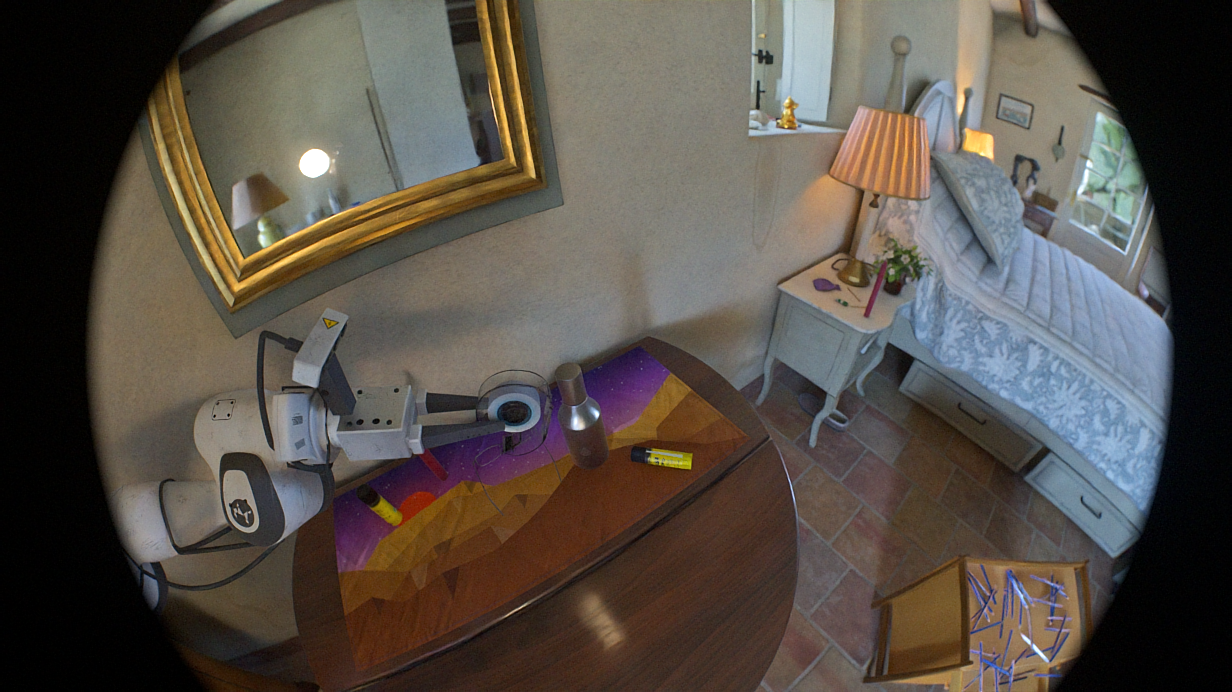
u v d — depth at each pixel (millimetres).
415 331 606
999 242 998
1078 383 692
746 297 1201
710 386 777
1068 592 387
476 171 496
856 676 726
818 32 926
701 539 519
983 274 1051
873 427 1446
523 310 725
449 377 698
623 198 721
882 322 1019
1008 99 2013
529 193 574
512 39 403
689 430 688
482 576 485
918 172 817
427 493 604
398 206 448
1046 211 2007
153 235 234
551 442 689
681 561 495
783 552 486
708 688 350
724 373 1395
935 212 1124
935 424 1400
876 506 1160
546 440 694
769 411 1591
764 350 1512
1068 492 823
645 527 544
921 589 685
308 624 382
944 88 1198
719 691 345
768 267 1188
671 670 374
